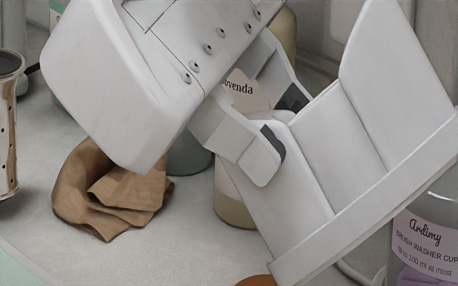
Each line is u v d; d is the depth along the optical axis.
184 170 0.987
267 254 0.879
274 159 0.567
